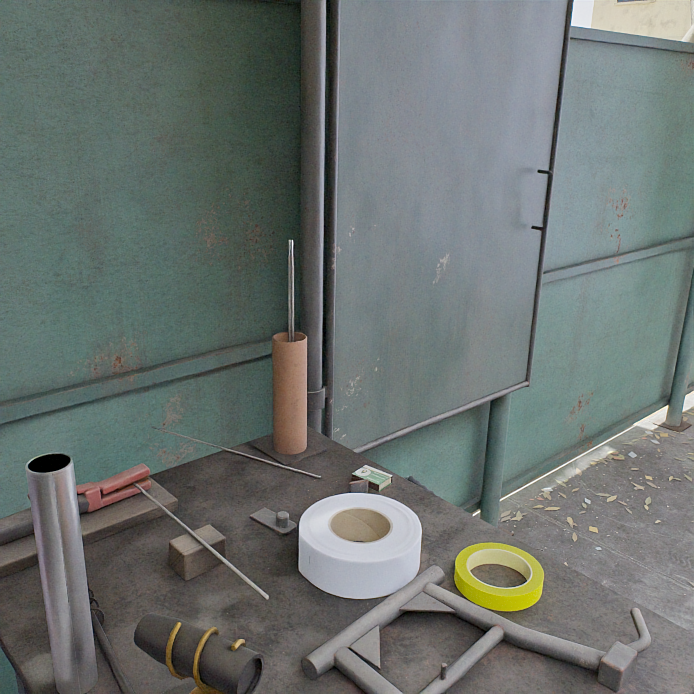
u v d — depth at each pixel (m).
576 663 0.767
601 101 2.195
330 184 1.382
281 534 0.990
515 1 1.600
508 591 0.857
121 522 0.985
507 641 0.799
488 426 2.180
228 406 1.544
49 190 1.180
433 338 1.719
